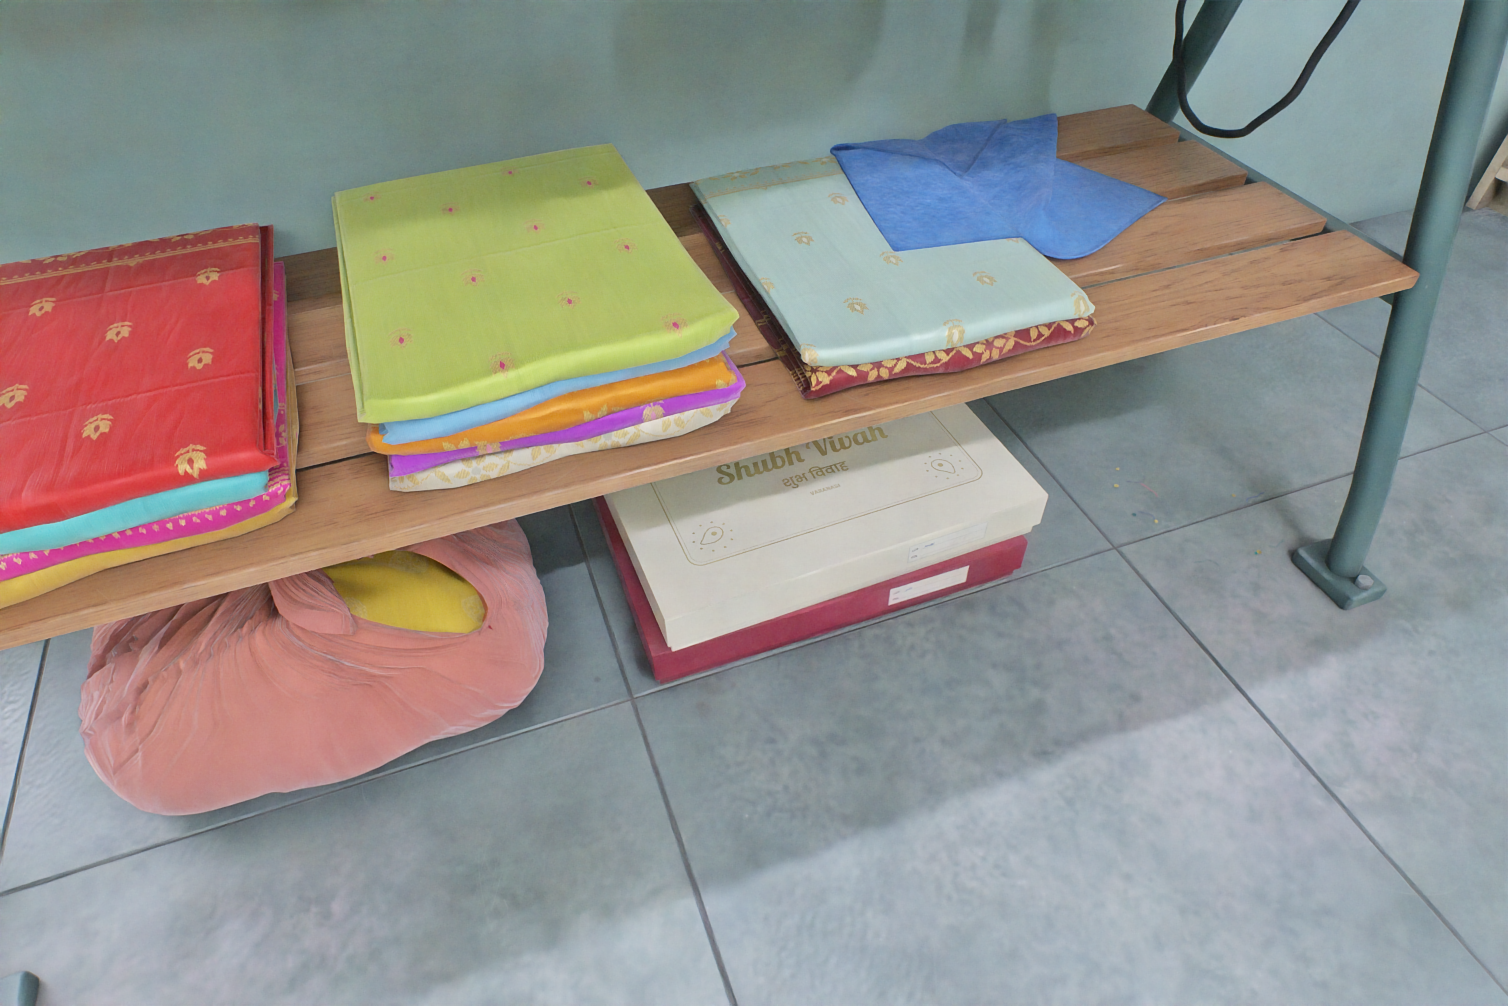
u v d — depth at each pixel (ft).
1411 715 2.891
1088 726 2.882
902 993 2.345
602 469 2.075
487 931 2.468
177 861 2.617
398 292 2.070
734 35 3.234
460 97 3.058
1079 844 2.614
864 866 2.579
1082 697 2.957
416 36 2.891
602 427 2.029
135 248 2.349
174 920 2.501
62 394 1.922
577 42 3.069
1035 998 2.331
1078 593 3.258
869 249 2.511
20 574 1.785
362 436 2.169
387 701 2.577
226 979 2.392
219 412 1.869
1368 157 4.778
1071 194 2.952
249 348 2.035
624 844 2.635
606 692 2.998
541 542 3.472
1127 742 2.840
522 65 3.058
